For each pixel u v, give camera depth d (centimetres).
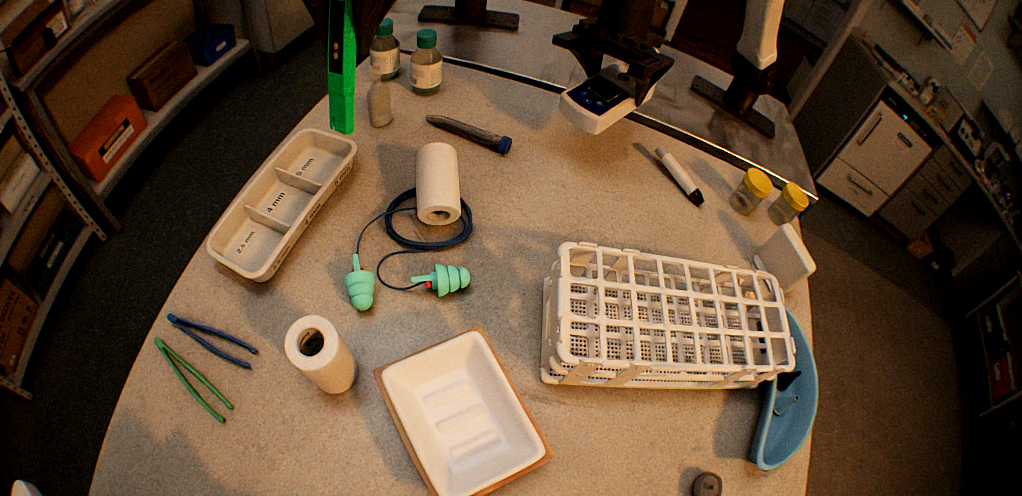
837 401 124.5
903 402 127.6
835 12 342.6
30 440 55.1
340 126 31.8
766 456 33.0
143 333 97.9
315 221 40.3
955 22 89.3
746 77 59.9
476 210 44.0
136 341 95.7
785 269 42.7
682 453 33.3
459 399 31.4
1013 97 80.2
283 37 164.8
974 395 136.9
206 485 24.5
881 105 131.0
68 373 78.8
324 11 24.9
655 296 41.0
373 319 36.0
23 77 38.7
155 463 23.7
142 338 96.9
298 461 28.1
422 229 41.7
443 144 40.2
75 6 55.3
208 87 165.6
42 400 67.2
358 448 29.8
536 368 36.0
